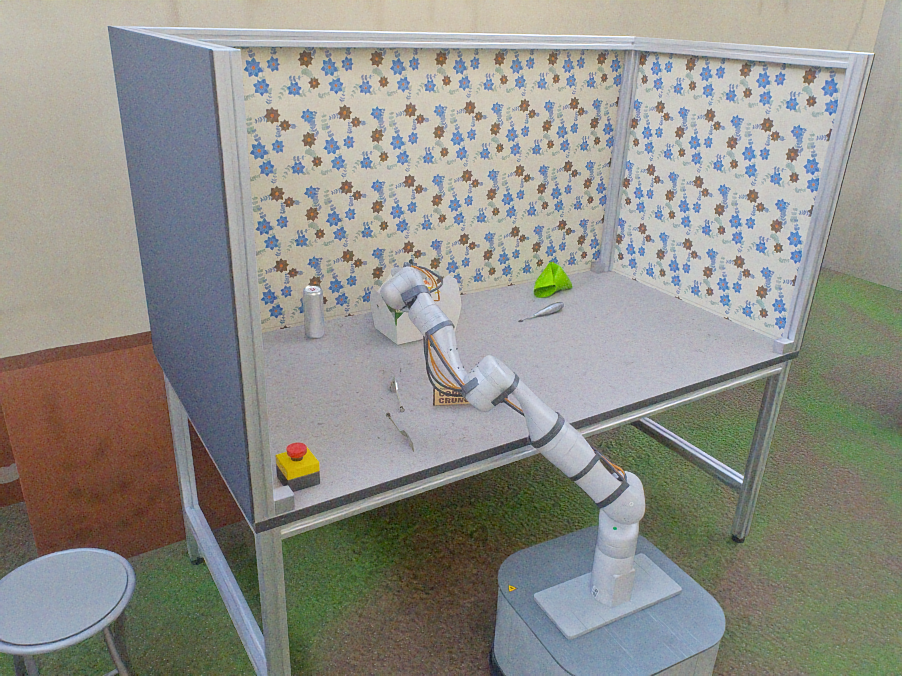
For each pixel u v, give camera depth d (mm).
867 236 5013
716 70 2261
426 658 1993
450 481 1629
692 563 2378
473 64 2221
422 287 1695
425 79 2155
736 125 2238
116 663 1661
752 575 2337
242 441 1316
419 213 2311
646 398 1885
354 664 1966
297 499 1450
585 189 2643
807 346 4004
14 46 1677
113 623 2065
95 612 1498
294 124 1998
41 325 1922
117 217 1929
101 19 1751
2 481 2481
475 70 2232
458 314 2193
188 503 2194
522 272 2628
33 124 1751
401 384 1907
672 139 2454
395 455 1604
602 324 2324
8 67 1685
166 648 1992
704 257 2433
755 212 2238
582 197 2650
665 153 2490
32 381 1959
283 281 2150
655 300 2538
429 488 1603
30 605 1503
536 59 2333
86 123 1812
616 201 2704
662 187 2529
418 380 1931
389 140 2165
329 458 1585
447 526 2504
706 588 2276
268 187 2024
